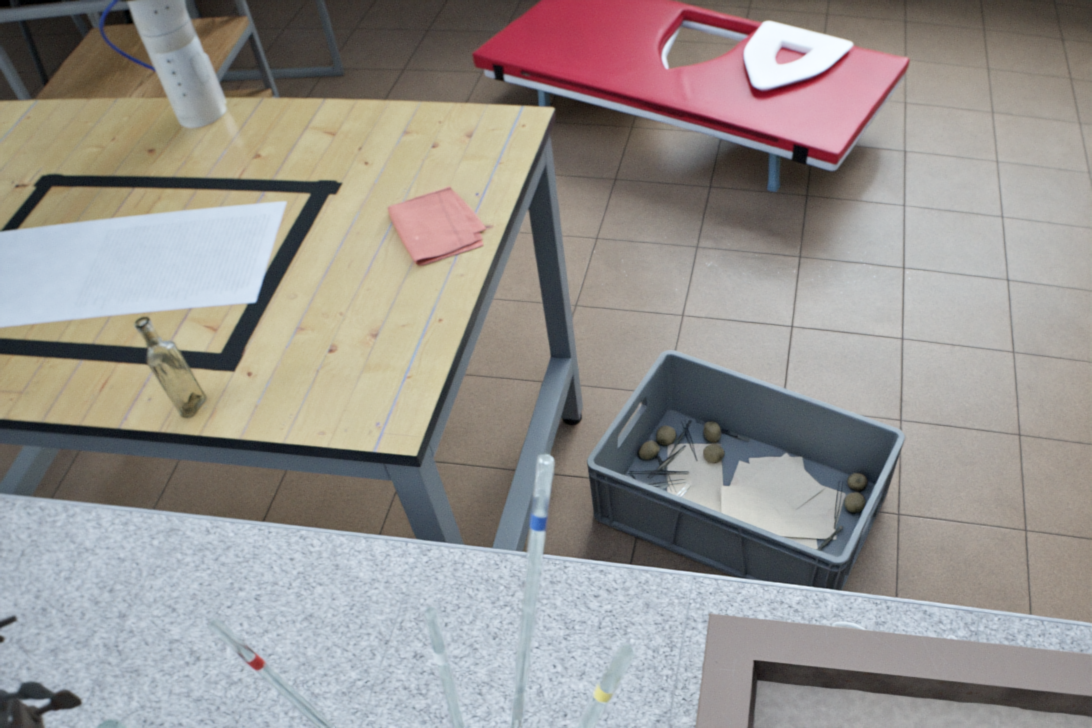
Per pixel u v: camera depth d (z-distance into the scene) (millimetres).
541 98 2765
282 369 1235
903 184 2677
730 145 2778
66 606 929
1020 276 2470
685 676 882
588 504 2087
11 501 1000
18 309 1316
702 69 2613
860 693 811
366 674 886
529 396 2254
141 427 1188
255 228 1393
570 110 2887
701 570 1997
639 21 2763
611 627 910
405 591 933
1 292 1338
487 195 1420
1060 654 798
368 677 885
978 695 797
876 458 2024
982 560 2005
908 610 917
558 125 2844
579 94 2624
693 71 2608
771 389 1998
